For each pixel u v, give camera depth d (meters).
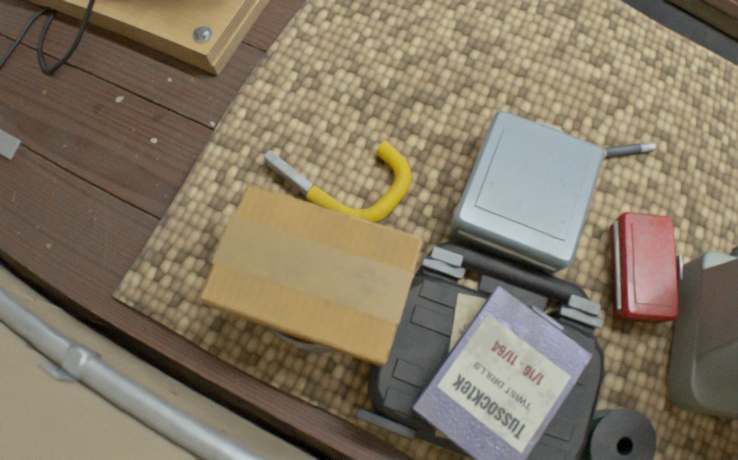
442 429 0.391
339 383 0.472
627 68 0.577
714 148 0.545
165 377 0.508
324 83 0.573
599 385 0.422
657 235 0.476
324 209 0.413
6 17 0.632
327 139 0.552
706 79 0.574
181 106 0.576
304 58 0.584
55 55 0.605
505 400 0.397
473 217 0.463
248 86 0.575
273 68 0.581
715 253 0.454
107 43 0.607
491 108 0.562
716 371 0.419
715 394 0.412
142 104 0.578
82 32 0.566
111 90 0.585
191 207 0.528
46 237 0.528
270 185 0.534
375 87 0.571
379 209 0.508
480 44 0.588
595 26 0.595
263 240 0.404
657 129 0.552
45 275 0.515
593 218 0.520
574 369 0.404
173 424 0.283
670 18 1.811
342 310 0.387
